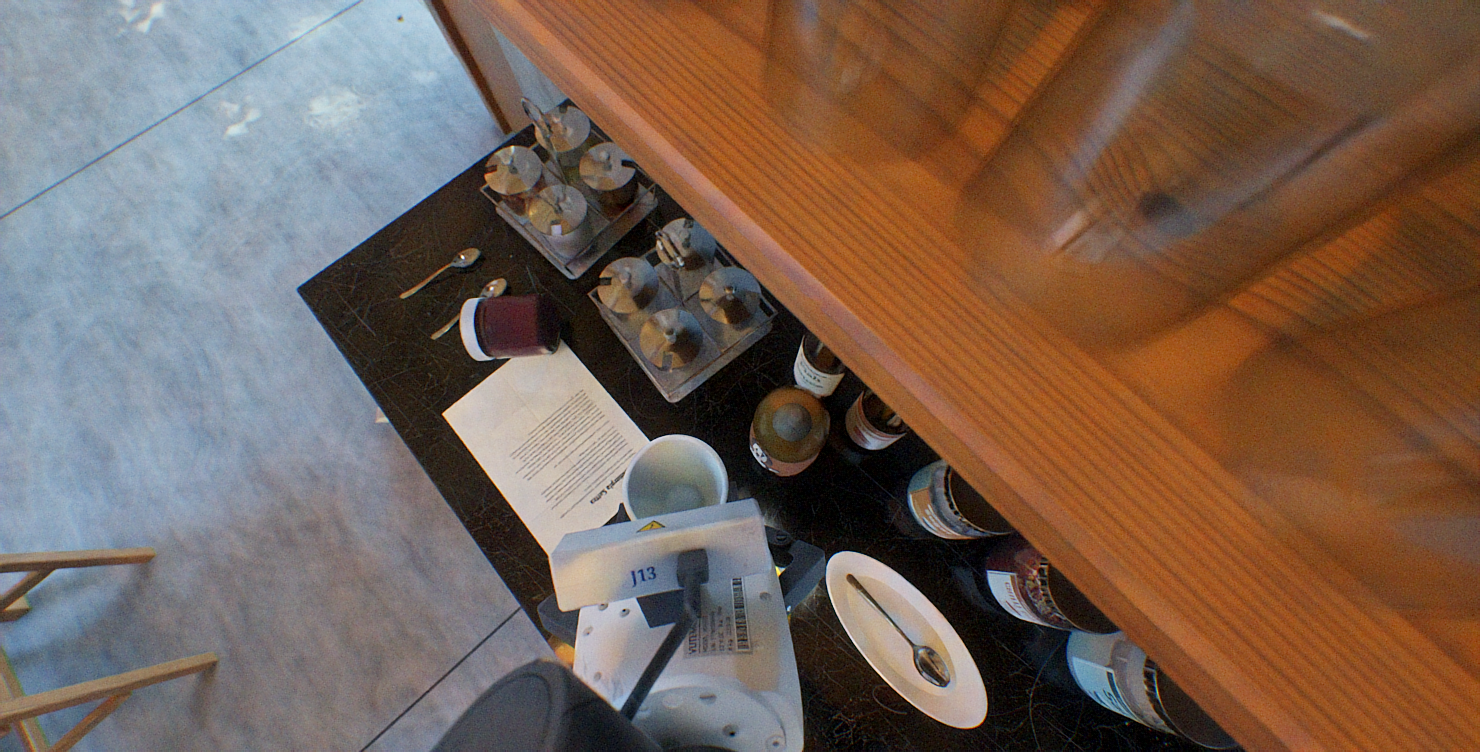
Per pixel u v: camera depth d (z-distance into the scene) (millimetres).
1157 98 179
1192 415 147
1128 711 462
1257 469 142
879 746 519
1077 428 146
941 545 573
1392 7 190
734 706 186
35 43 2079
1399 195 165
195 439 1573
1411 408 145
